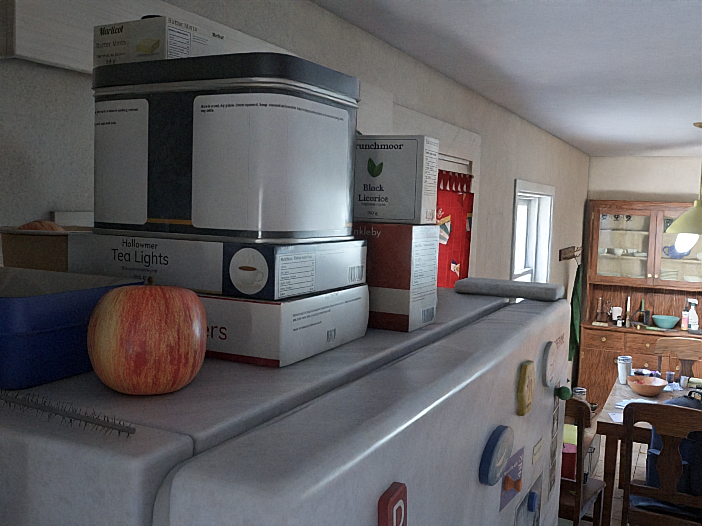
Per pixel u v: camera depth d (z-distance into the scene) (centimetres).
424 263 69.1
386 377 49.4
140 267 56.1
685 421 318.4
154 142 55.5
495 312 88.5
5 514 36.2
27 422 37.0
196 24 127.8
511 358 65.4
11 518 36.0
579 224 637.8
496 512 64.1
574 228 612.6
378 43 223.4
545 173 480.4
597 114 380.6
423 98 262.2
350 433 37.3
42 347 43.7
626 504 337.1
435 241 71.4
